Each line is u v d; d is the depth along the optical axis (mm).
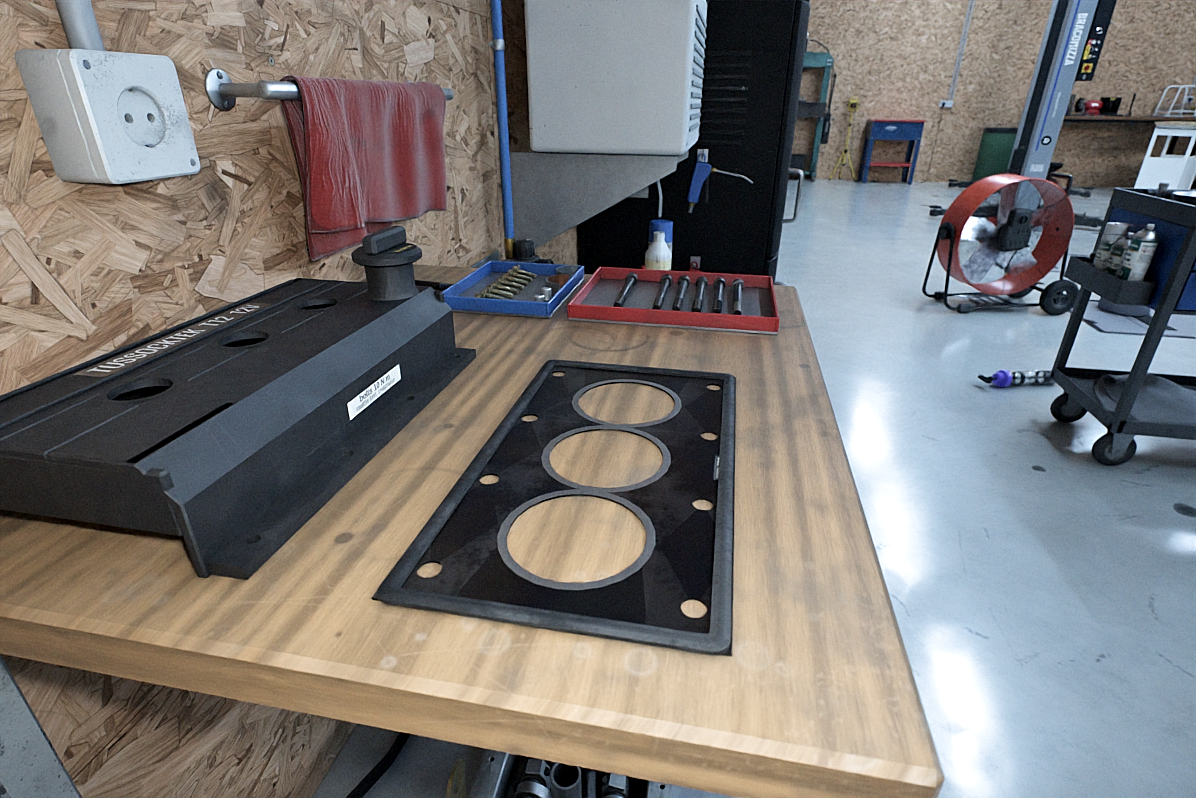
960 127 9230
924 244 5393
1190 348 3144
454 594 296
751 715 240
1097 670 1353
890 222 6366
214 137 570
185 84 535
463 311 687
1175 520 1843
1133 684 1321
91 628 281
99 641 282
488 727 254
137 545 328
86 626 281
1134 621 1482
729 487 375
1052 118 5699
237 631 276
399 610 288
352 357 427
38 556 320
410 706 258
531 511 358
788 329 647
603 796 669
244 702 676
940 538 1758
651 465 404
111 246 484
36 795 416
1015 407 2519
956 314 3618
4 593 296
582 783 704
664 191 1861
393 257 495
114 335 493
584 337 620
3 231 411
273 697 274
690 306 707
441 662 262
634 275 777
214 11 558
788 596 298
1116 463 2102
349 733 895
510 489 375
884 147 9530
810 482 388
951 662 1369
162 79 465
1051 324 3468
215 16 559
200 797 626
